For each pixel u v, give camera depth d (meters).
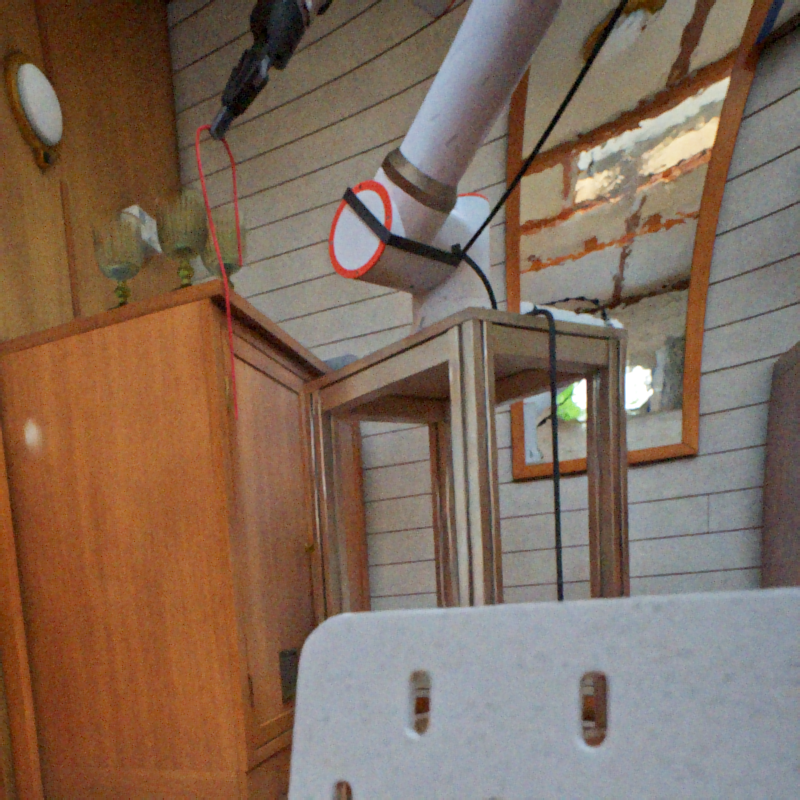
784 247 1.612
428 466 1.943
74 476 1.333
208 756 1.286
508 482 1.868
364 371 1.104
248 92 1.163
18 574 1.417
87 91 1.741
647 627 0.241
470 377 0.940
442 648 0.284
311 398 1.220
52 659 1.408
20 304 1.493
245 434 1.305
